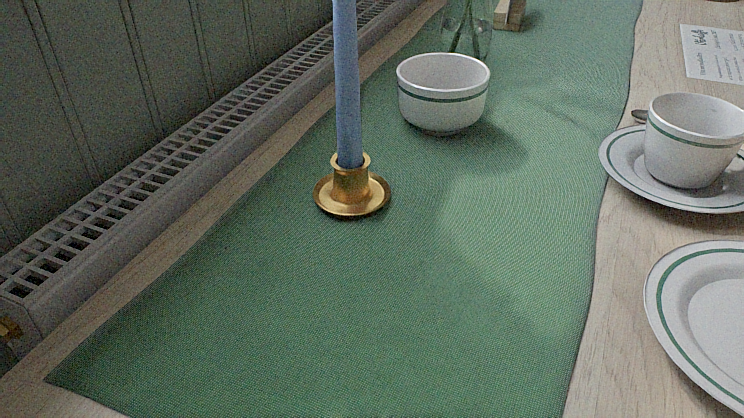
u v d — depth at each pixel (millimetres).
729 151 438
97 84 511
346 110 427
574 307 383
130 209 485
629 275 408
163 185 499
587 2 912
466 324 374
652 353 352
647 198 452
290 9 785
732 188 466
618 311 381
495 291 398
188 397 333
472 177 513
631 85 662
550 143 557
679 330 346
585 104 621
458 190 497
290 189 503
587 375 341
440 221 463
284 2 768
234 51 690
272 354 359
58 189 499
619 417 317
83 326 382
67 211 472
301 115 620
